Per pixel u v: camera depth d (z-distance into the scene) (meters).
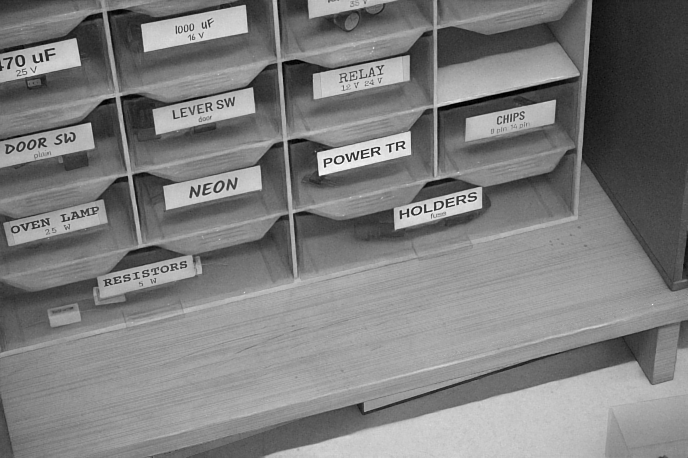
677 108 1.172
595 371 1.319
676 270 1.243
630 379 1.312
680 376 1.312
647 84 1.213
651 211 1.259
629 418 1.282
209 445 1.276
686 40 1.133
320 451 1.269
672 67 1.165
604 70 1.286
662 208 1.238
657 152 1.223
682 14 1.130
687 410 1.286
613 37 1.254
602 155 1.330
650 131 1.227
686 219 1.212
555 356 1.332
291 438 1.279
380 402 1.295
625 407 1.290
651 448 1.259
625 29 1.229
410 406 1.299
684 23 1.130
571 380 1.313
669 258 1.246
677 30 1.143
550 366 1.325
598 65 1.296
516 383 1.313
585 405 1.293
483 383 1.314
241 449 1.273
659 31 1.172
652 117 1.218
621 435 1.270
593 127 1.335
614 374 1.316
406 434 1.278
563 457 1.256
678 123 1.176
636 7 1.201
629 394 1.300
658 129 1.212
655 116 1.212
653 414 1.284
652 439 1.266
